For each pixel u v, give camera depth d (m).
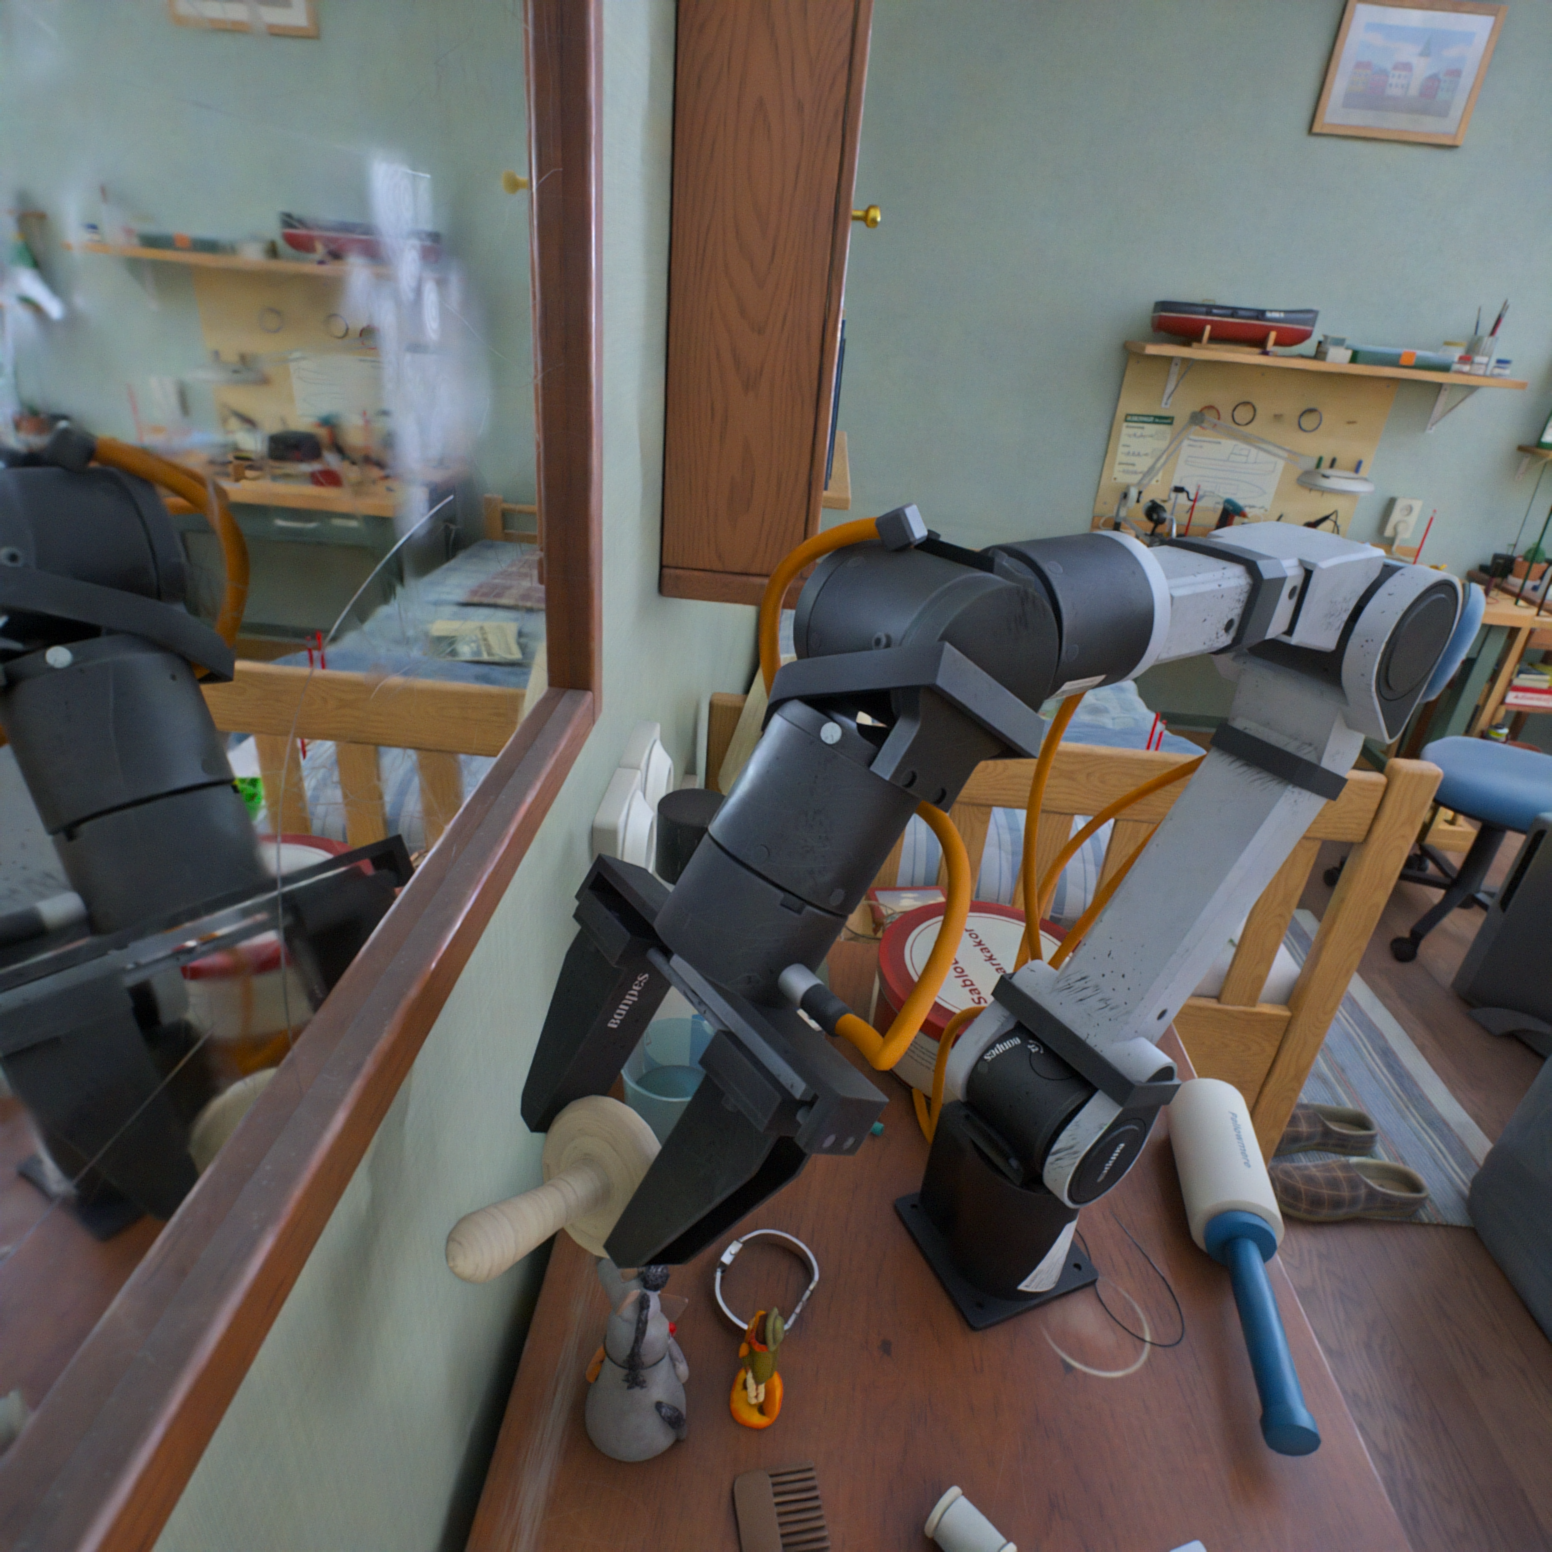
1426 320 2.821
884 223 2.778
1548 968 2.089
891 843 0.323
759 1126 0.288
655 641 0.843
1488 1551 1.255
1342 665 0.431
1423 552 3.119
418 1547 0.415
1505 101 2.579
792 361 0.742
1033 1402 0.511
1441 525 3.078
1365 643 0.419
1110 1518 0.465
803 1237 0.587
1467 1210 1.728
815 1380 0.511
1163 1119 0.697
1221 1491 0.480
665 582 0.818
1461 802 2.278
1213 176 2.687
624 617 0.684
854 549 0.332
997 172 2.708
